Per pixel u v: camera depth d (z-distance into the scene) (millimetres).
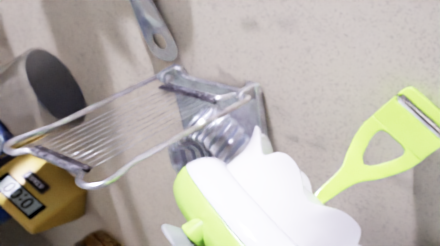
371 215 381
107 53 478
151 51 437
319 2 325
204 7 383
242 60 385
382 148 348
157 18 411
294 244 251
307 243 261
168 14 408
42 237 784
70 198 616
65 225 718
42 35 529
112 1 440
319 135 375
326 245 261
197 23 394
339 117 357
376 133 345
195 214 268
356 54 327
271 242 246
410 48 304
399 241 377
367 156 359
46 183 621
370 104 338
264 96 389
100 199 621
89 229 678
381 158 352
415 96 310
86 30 481
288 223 261
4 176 628
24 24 539
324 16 327
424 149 313
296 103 374
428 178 338
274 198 265
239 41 378
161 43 429
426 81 307
